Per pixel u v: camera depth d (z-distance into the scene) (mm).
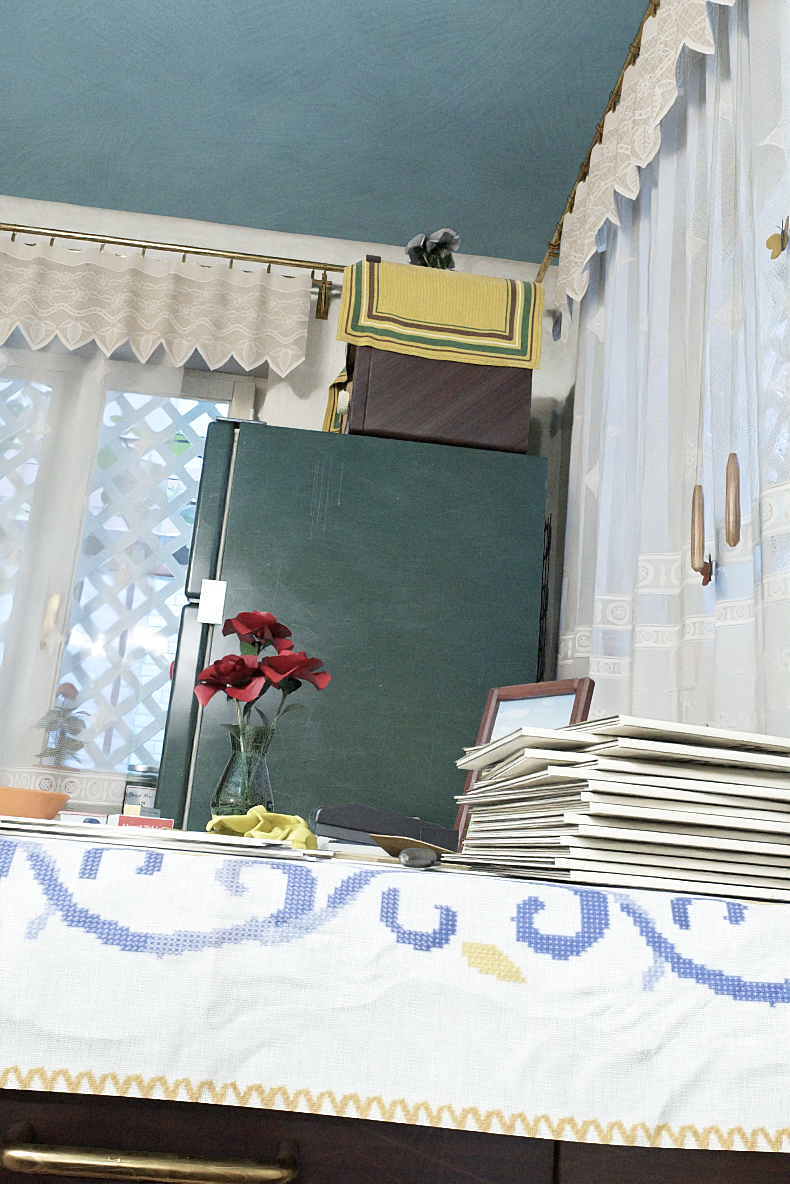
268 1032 392
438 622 1917
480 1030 397
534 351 2089
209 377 2860
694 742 518
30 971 391
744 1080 393
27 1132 422
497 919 417
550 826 526
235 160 2496
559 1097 390
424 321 2074
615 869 486
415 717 1870
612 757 517
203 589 1890
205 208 2695
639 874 488
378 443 1993
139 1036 388
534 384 2761
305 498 1953
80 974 392
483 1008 400
